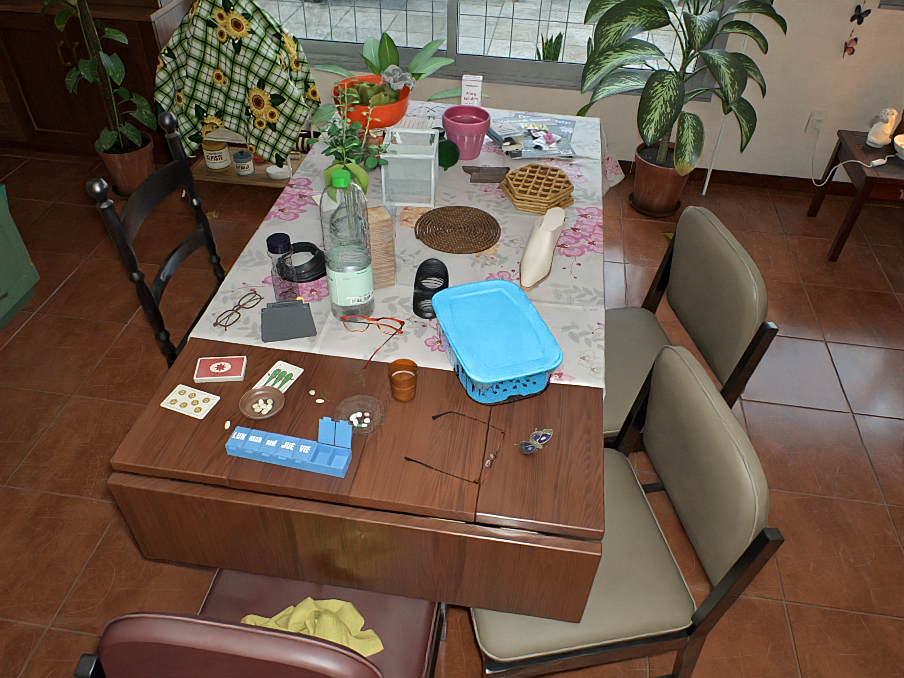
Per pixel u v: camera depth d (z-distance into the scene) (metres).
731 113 3.331
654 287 2.015
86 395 2.341
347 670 0.886
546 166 1.956
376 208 1.513
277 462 1.213
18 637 1.725
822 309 2.813
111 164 3.141
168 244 3.017
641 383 1.797
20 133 3.479
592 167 2.070
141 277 1.658
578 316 1.543
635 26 2.687
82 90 3.268
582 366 1.421
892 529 2.038
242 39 2.787
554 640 1.301
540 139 2.153
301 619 1.260
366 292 1.467
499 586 1.246
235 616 1.301
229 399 1.330
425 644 1.295
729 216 3.332
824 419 2.360
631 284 2.900
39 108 3.368
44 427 2.231
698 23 2.606
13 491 2.045
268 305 1.434
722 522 1.223
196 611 1.790
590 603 1.342
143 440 1.249
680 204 3.349
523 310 1.413
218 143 3.204
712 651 1.752
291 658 0.880
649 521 1.498
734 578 1.229
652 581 1.381
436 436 1.276
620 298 2.826
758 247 3.139
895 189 2.812
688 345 2.624
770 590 1.882
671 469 1.418
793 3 2.978
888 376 2.528
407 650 1.271
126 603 1.800
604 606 1.341
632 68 3.276
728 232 1.653
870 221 3.339
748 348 1.612
